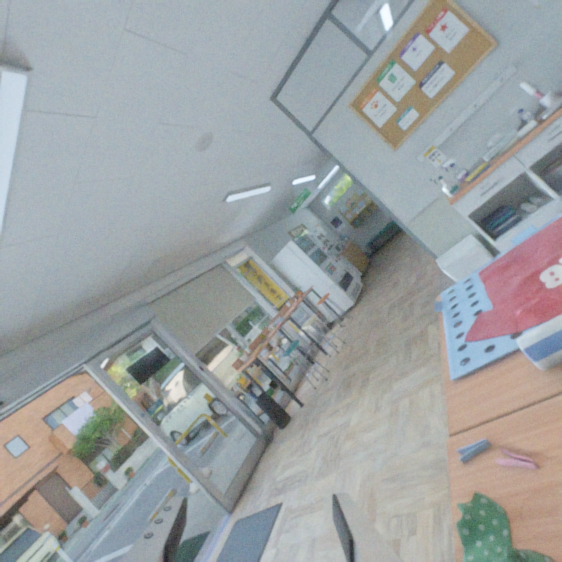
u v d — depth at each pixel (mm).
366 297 6020
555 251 873
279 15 2135
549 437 511
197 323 4449
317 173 7307
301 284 6378
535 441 523
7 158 1392
